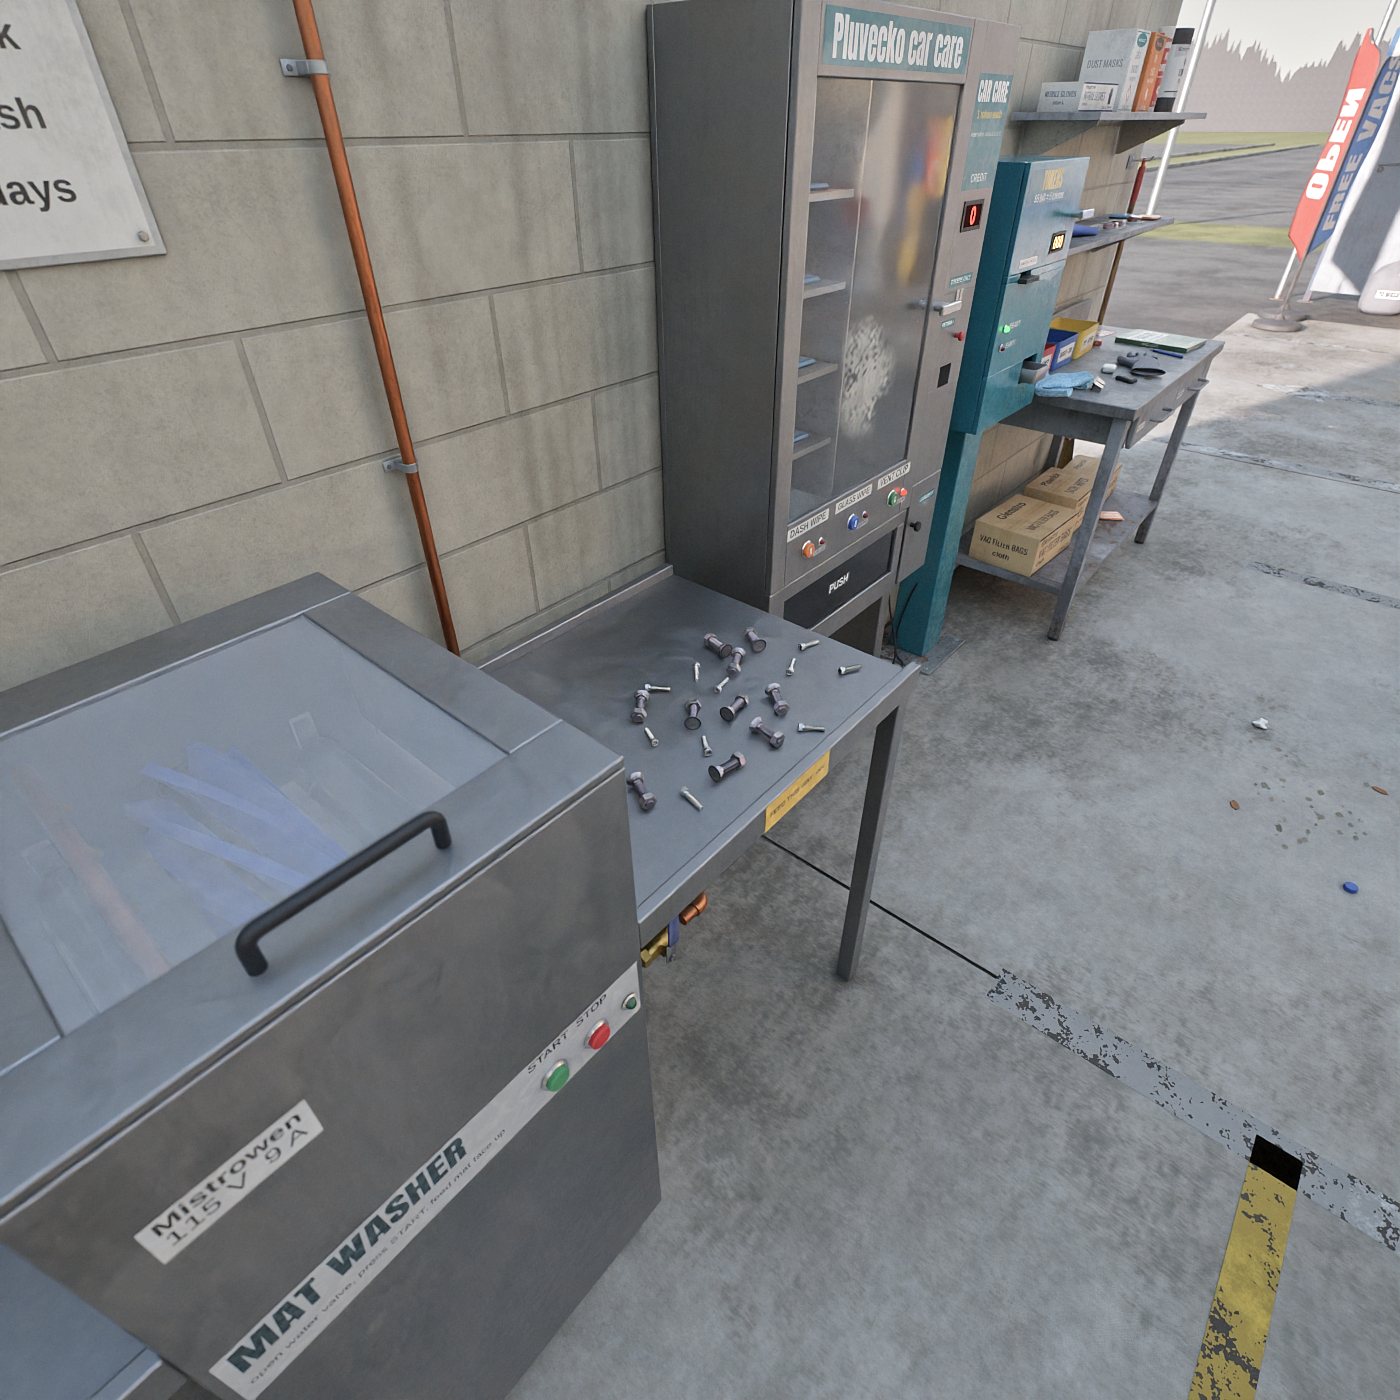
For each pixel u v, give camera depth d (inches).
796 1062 65.76
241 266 38.84
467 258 47.63
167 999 21.59
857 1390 48.78
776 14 45.19
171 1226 21.52
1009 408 93.57
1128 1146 60.28
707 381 60.66
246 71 36.08
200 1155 21.38
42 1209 18.37
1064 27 93.64
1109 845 85.22
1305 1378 49.15
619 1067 40.19
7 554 36.12
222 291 38.63
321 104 37.65
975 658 114.83
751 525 64.48
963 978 72.12
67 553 37.86
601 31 48.67
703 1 47.58
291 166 38.85
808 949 74.71
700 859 38.93
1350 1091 63.61
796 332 55.28
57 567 37.77
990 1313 51.90
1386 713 103.84
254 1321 25.77
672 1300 52.54
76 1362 23.91
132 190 34.42
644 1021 40.39
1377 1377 49.18
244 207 38.01
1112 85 90.89
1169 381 106.44
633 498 67.18
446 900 25.11
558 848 28.73
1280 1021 68.56
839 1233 55.66
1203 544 145.13
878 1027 68.26
